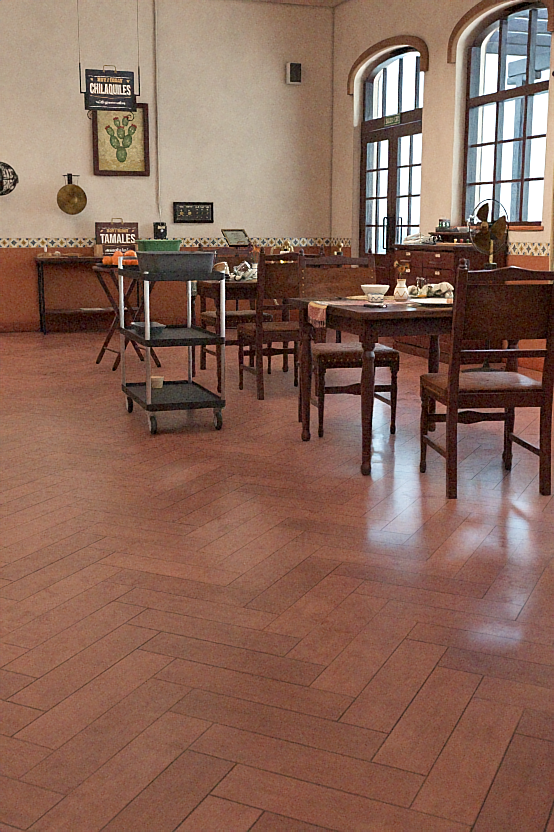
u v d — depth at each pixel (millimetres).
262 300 6153
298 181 11087
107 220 10434
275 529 3567
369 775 1964
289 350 6729
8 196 10048
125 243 10415
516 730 2141
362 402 4292
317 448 4883
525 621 2736
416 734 2123
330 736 2114
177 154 10565
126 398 5790
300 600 2887
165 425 5444
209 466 4509
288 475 4348
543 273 3834
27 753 2043
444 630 2674
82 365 7814
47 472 4391
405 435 5195
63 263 9969
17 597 2905
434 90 8852
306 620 2740
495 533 3526
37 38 9875
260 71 10715
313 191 11170
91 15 10013
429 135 8989
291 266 6172
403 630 2673
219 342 5211
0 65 9801
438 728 2149
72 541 3425
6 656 2505
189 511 3792
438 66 8758
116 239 10375
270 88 10786
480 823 1806
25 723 2166
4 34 9763
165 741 2092
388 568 3160
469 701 2272
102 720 2180
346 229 10904
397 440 5072
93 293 10520
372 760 2019
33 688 2331
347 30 10562
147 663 2467
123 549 3341
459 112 8559
